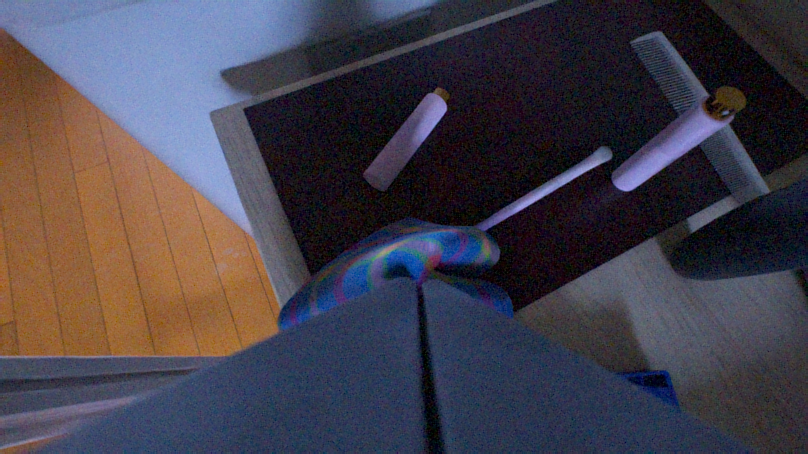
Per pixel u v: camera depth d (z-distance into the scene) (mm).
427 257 100
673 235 268
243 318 992
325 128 284
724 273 218
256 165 272
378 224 257
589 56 325
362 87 300
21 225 1055
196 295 1008
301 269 246
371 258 126
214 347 962
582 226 265
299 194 263
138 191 1111
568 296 248
